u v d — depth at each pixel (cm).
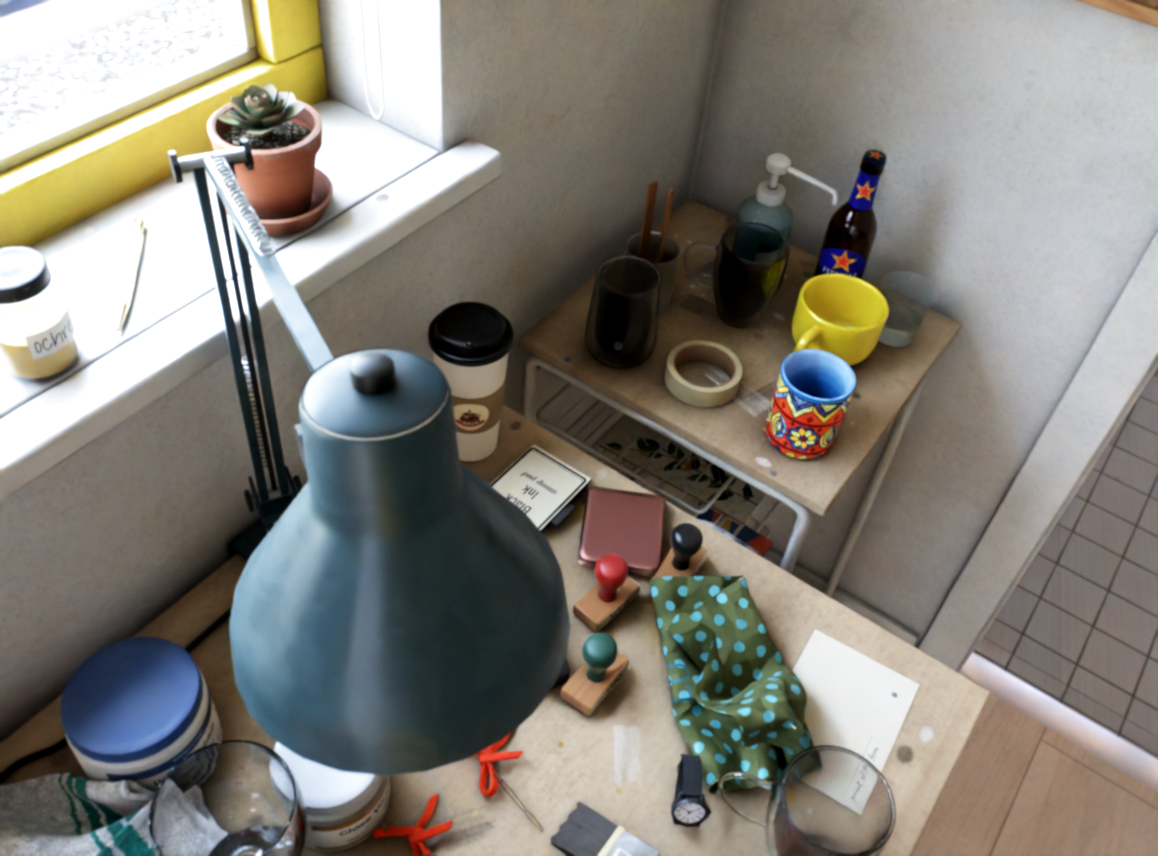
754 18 133.8
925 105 126.8
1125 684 187.8
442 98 96.2
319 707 39.1
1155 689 187.6
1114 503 218.7
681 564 100.3
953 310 140.4
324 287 87.7
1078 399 135.2
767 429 118.8
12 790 81.2
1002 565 158.4
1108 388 131.8
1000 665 188.7
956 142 127.1
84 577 86.9
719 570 103.7
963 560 164.4
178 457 89.5
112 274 83.4
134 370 76.2
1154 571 206.7
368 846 82.1
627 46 119.8
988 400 145.1
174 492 91.2
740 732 90.2
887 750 91.5
